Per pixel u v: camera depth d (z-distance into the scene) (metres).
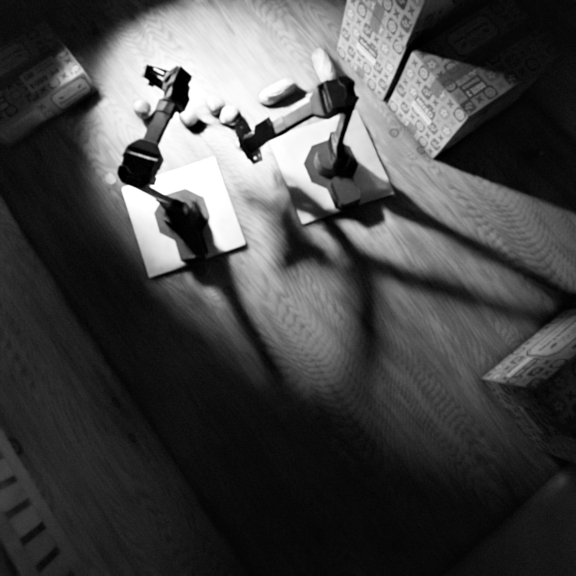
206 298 1.368
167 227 1.387
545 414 1.077
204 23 1.566
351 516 1.247
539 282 1.386
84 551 0.697
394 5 1.148
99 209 1.424
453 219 1.425
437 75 1.206
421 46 1.225
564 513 1.119
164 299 1.367
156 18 1.570
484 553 1.185
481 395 1.316
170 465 1.226
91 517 0.768
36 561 0.589
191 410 1.302
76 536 0.703
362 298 1.372
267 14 1.576
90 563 0.691
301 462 1.275
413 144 1.477
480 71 1.210
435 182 1.450
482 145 1.479
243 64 1.534
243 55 1.541
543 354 1.178
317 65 1.495
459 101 1.191
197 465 1.271
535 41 1.231
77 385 1.048
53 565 0.611
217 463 1.273
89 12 1.573
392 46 1.270
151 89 1.512
